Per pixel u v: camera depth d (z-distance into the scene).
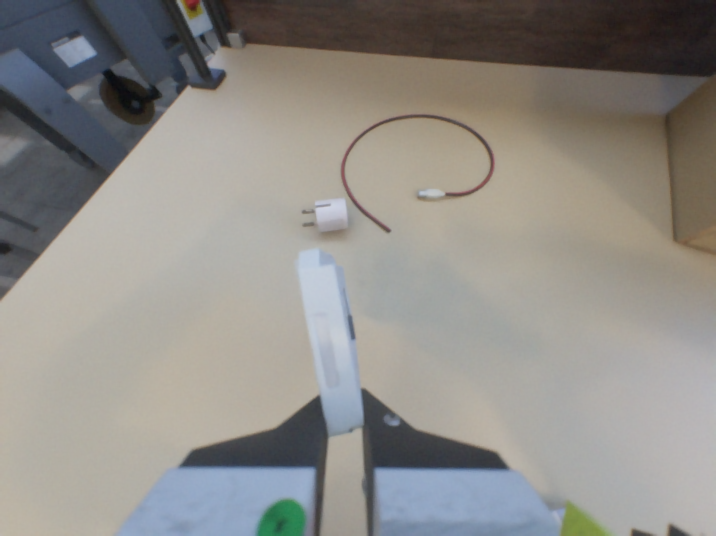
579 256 0.311
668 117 0.416
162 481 0.055
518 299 0.288
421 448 0.068
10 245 0.827
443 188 0.366
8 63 0.599
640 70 0.478
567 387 0.247
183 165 0.402
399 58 0.532
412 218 0.343
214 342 0.275
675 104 0.437
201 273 0.314
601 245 0.317
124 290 0.306
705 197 0.303
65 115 0.695
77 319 0.291
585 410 0.238
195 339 0.277
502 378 0.252
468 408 0.241
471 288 0.295
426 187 0.368
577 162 0.382
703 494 0.210
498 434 0.231
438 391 0.248
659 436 0.228
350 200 0.361
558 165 0.381
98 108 1.684
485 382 0.250
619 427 0.231
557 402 0.241
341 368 0.086
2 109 1.701
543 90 0.467
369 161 0.395
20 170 1.431
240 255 0.324
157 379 0.260
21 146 1.525
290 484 0.054
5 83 0.602
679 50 0.444
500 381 0.250
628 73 0.483
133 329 0.284
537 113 0.437
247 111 0.462
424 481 0.056
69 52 0.678
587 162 0.382
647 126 0.414
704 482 0.213
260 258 0.321
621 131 0.411
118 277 0.314
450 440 0.072
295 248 0.327
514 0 0.430
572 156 0.388
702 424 0.231
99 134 0.773
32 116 1.142
